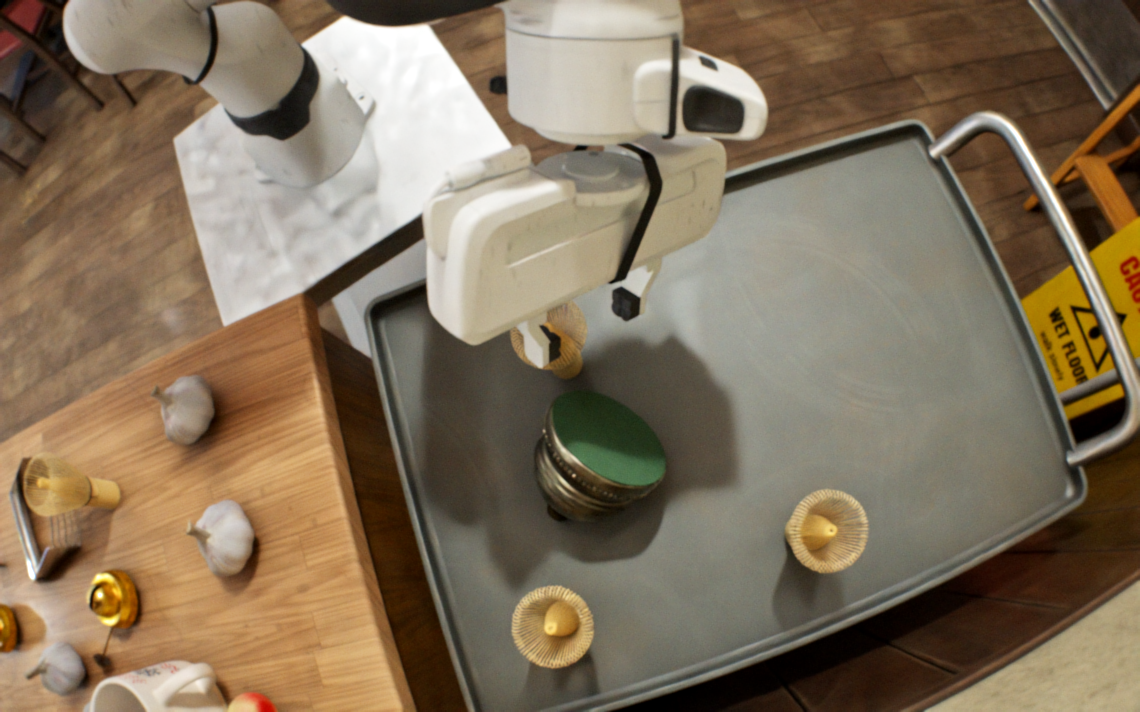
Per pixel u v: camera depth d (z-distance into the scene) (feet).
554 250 1.106
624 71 0.902
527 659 1.681
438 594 1.693
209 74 1.805
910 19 4.940
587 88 0.914
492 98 5.213
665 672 1.627
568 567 1.730
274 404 1.736
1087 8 4.245
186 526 1.685
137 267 5.371
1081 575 1.373
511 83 0.991
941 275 1.783
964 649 1.357
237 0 6.167
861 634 1.977
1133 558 1.241
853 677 1.571
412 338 1.951
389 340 1.960
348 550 1.608
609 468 1.488
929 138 1.833
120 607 1.553
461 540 1.784
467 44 5.411
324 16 5.809
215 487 1.701
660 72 0.910
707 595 1.663
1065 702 0.819
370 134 2.531
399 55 2.624
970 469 1.638
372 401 2.184
